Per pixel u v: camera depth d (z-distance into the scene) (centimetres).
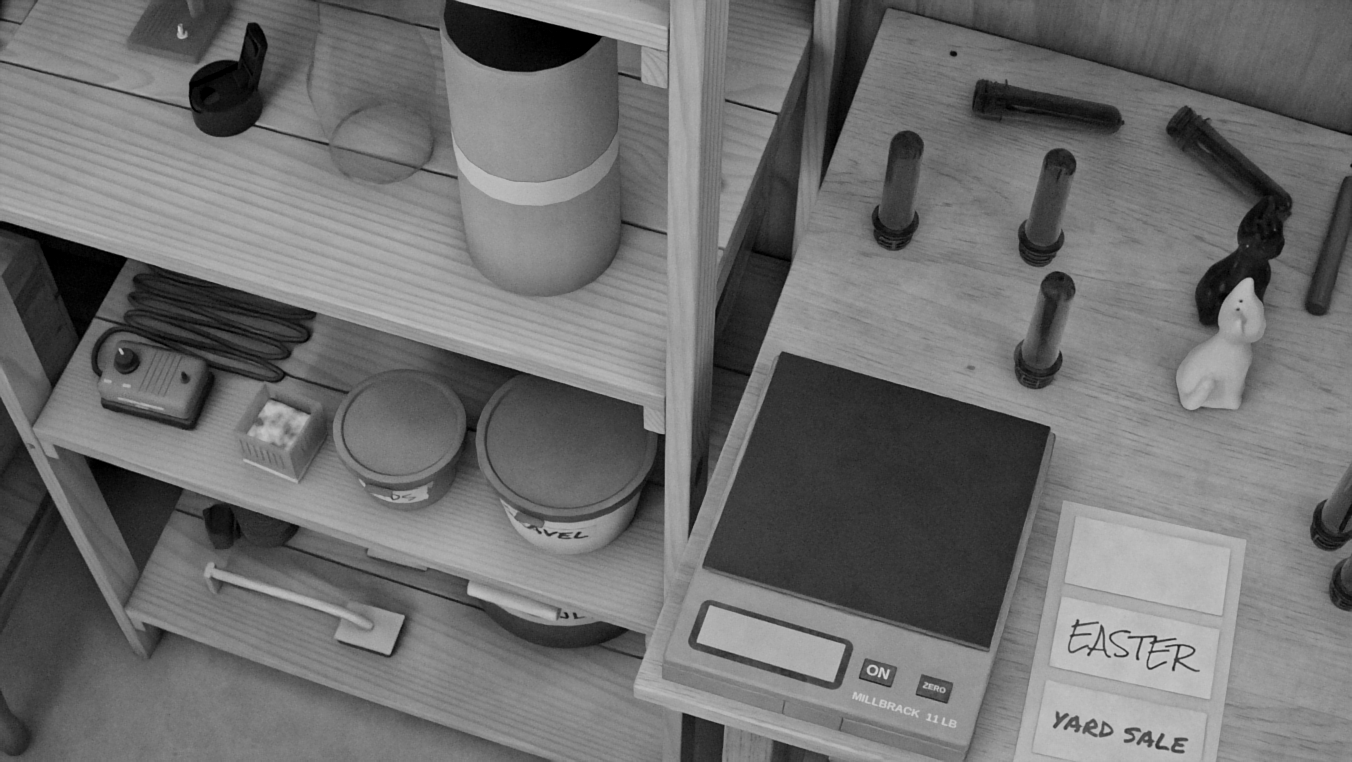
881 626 119.6
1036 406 132.0
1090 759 118.0
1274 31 139.9
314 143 143.8
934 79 147.5
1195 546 126.0
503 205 128.4
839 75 157.6
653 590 164.4
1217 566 125.2
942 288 137.1
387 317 135.5
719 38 105.4
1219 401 131.3
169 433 172.1
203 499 210.7
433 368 176.0
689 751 190.0
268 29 150.0
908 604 119.1
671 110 107.1
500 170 125.4
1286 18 138.4
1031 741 118.8
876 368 133.5
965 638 117.8
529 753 209.1
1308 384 133.0
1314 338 135.1
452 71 120.6
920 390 127.4
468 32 125.9
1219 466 129.5
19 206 140.7
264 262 138.0
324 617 203.3
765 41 149.4
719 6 103.0
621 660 201.1
